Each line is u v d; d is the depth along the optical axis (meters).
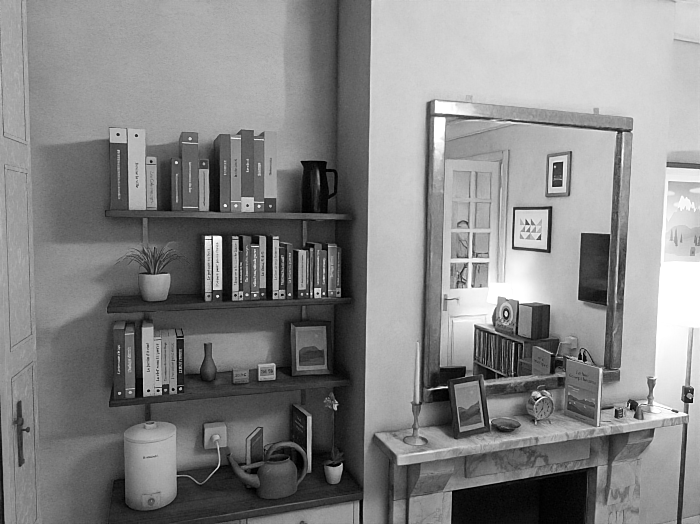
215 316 2.244
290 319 2.348
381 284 2.061
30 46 1.959
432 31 2.051
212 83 2.172
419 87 2.051
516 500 2.713
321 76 2.313
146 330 1.930
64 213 2.035
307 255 2.129
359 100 2.090
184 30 2.123
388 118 2.020
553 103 2.251
